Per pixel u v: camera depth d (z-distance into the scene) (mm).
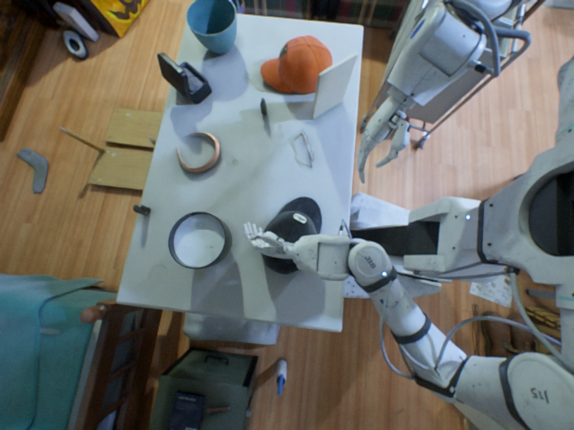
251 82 885
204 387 1033
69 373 890
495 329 1319
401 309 472
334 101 829
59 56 1786
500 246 376
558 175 312
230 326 1257
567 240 294
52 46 1804
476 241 437
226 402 1021
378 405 1319
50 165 1611
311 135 841
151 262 755
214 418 1010
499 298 1429
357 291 1080
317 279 743
